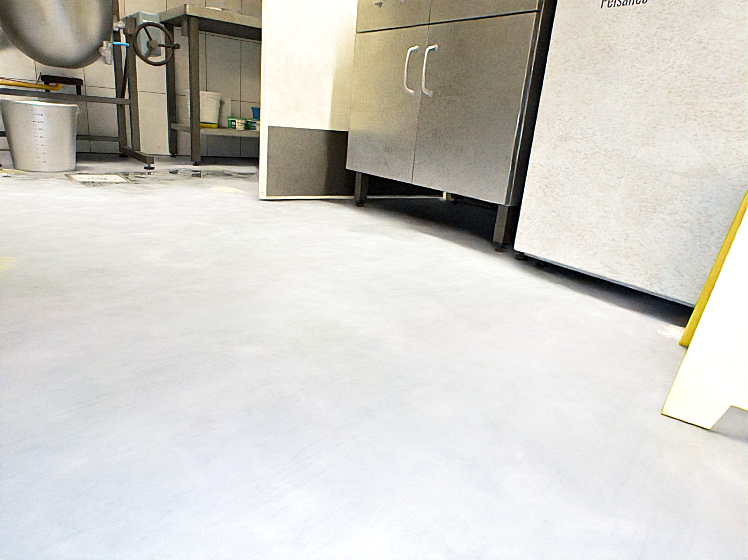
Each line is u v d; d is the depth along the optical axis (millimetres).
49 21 2363
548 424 681
